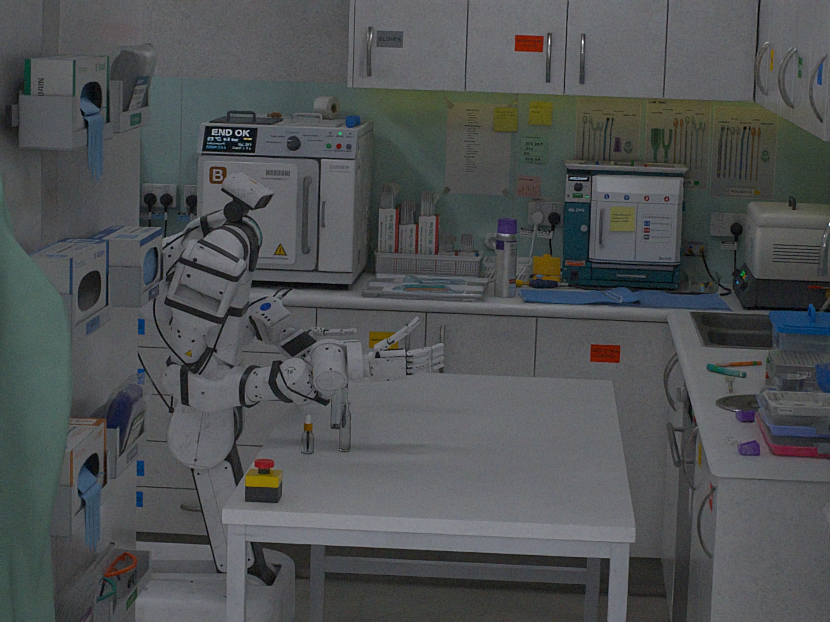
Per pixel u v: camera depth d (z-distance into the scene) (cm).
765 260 607.6
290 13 669.1
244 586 414.3
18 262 257.2
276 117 653.5
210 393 470.0
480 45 633.2
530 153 669.2
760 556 412.2
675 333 566.2
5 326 258.5
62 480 291.0
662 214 639.4
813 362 490.4
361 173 635.7
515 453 469.8
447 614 598.8
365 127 641.9
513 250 619.2
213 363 477.9
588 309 606.9
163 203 675.5
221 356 483.8
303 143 617.9
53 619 268.7
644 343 608.8
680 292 639.3
